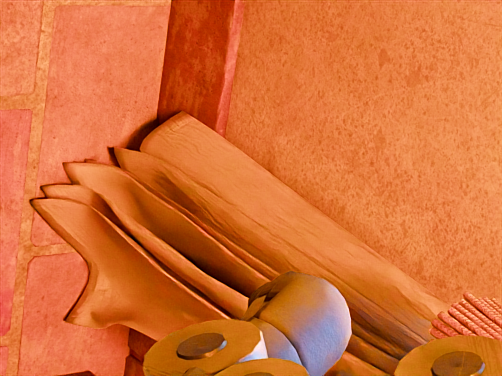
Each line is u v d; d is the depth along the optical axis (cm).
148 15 139.7
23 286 142.2
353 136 120.8
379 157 118.2
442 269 112.9
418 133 114.1
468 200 110.0
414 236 115.4
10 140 135.5
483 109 108.0
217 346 20.5
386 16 116.3
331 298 22.3
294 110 127.3
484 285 109.2
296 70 126.7
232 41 133.1
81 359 149.3
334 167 123.2
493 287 108.4
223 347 20.5
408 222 115.8
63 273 144.2
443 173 112.1
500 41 106.1
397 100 115.9
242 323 21.1
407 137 115.2
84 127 139.8
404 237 116.4
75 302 146.4
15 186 137.5
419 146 114.1
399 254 117.0
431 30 112.1
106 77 139.3
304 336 21.5
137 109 142.7
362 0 118.6
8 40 131.7
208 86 136.2
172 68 141.2
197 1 136.8
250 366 19.7
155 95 143.4
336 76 122.1
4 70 132.5
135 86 141.6
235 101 134.7
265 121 131.0
